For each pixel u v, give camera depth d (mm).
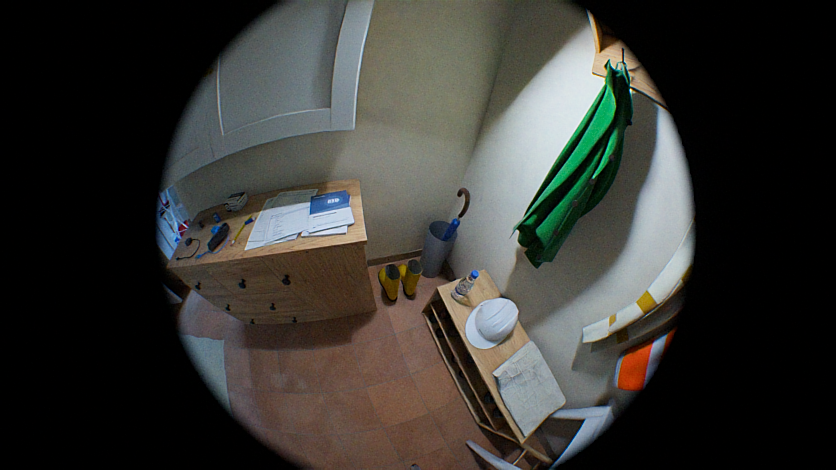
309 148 483
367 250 1085
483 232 871
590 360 237
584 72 159
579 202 281
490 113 641
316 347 641
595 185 257
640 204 150
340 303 658
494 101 591
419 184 871
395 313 977
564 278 437
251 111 161
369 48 295
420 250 1343
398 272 879
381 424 385
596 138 191
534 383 352
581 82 194
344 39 159
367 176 706
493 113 624
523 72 380
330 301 608
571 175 294
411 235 1167
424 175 840
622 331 146
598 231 307
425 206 1014
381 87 438
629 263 191
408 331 898
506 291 736
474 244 959
